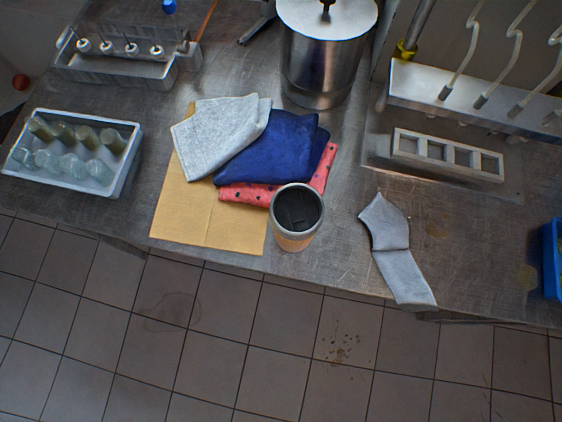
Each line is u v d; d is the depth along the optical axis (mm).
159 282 1473
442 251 611
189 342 1389
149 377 1335
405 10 530
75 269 1486
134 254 1380
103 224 626
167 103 720
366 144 671
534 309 572
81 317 1413
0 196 646
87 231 1009
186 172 654
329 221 630
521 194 638
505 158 665
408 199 645
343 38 501
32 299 1435
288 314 1432
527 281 590
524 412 1283
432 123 691
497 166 647
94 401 1295
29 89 1172
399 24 561
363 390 1325
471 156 655
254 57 763
